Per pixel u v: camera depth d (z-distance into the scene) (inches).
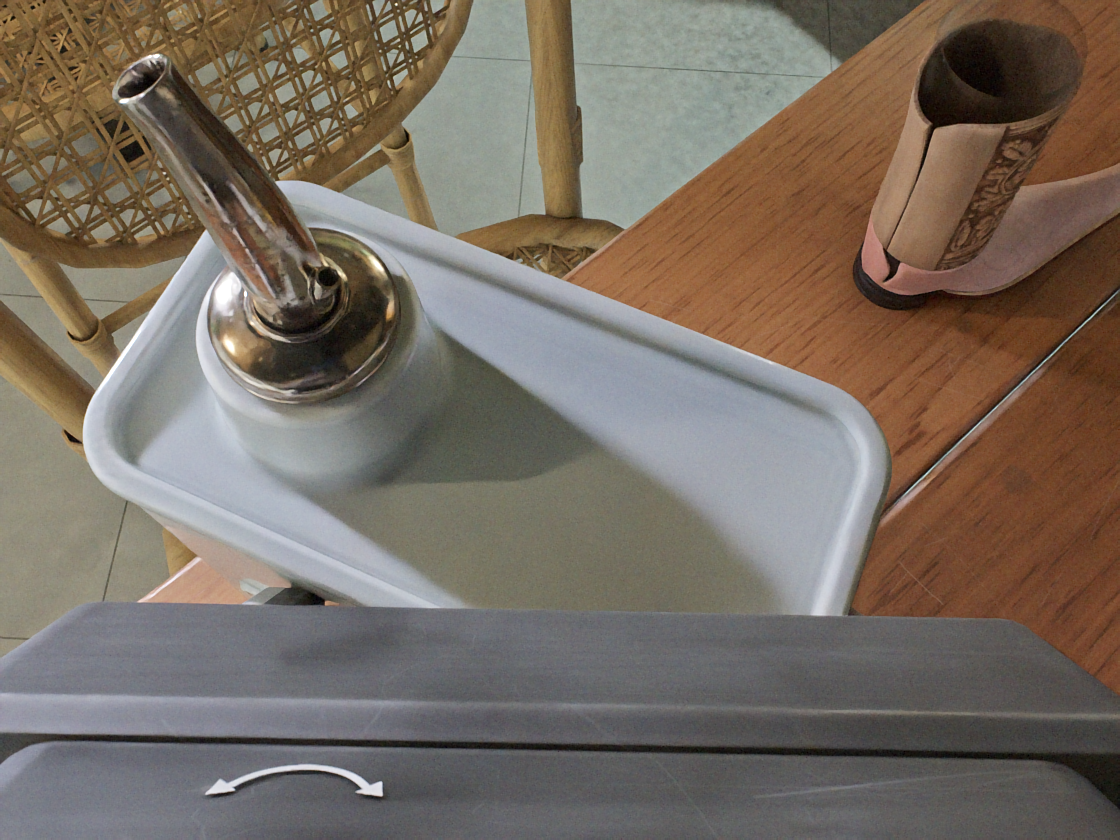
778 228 14.32
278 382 5.07
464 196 49.99
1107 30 15.79
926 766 2.83
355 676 3.14
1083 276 14.04
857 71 15.44
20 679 3.06
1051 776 2.79
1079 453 13.01
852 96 15.25
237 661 3.24
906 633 3.62
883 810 2.59
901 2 55.13
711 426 6.00
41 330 46.93
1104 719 2.95
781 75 53.10
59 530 43.17
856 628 3.66
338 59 53.33
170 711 2.93
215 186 4.21
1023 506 12.72
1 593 42.10
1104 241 14.27
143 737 2.89
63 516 43.42
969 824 2.53
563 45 23.83
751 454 5.92
